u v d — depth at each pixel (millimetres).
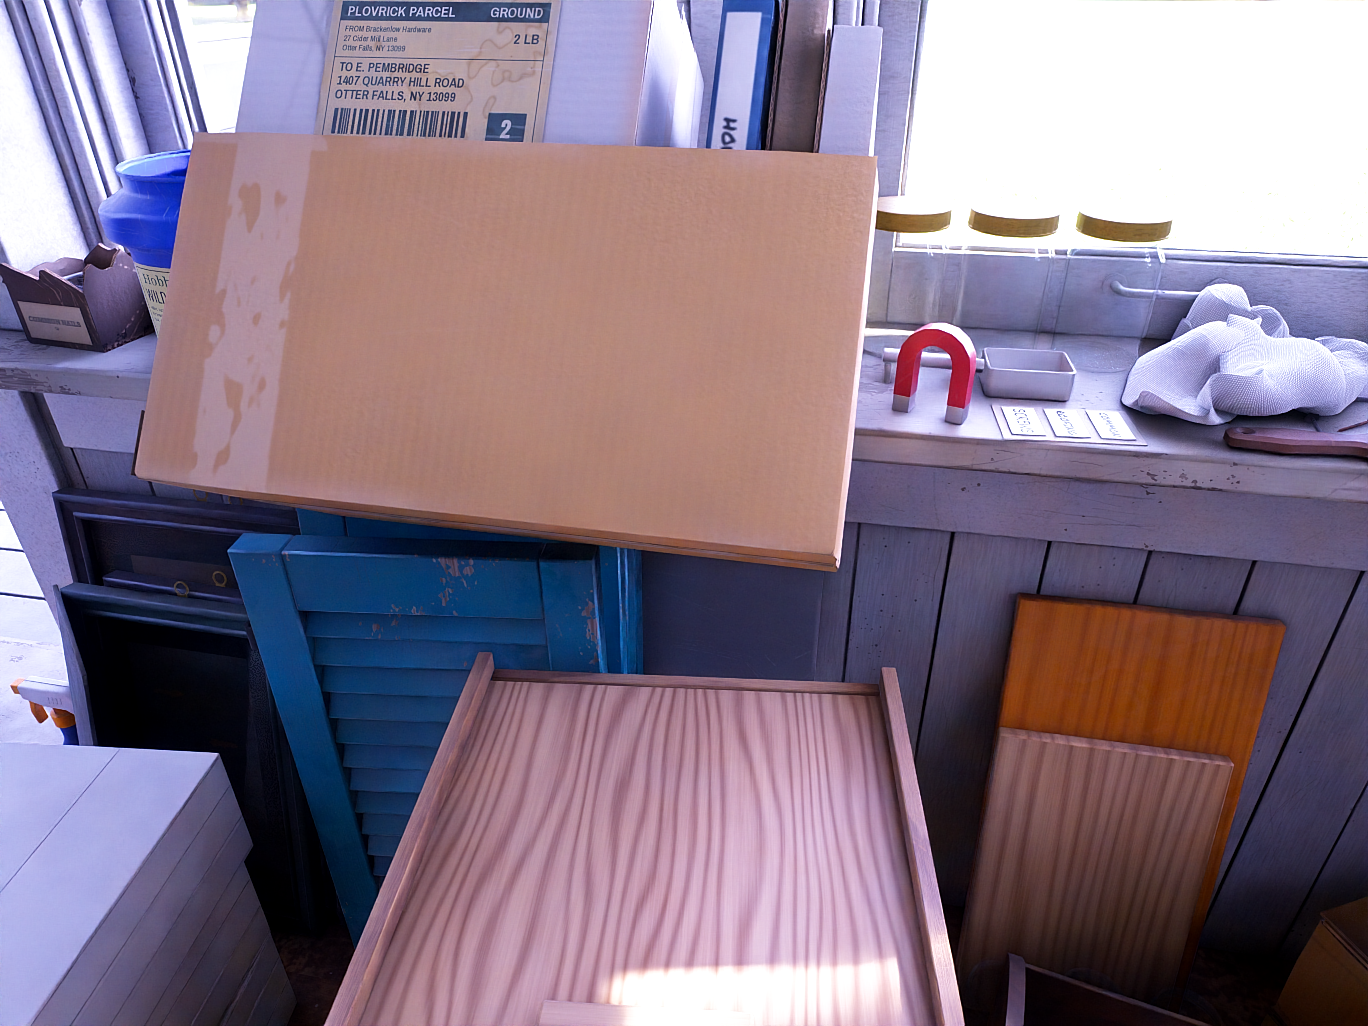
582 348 505
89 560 1057
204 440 538
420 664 788
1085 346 867
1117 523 826
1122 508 817
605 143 538
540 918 575
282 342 535
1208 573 853
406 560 728
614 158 513
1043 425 714
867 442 717
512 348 511
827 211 490
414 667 788
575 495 497
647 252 504
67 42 885
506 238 518
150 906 762
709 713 734
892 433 710
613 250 507
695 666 982
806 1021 518
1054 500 826
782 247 492
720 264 497
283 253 541
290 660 791
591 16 547
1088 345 870
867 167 490
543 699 749
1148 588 873
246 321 540
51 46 874
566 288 509
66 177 932
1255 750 943
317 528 844
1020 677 913
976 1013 1035
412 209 530
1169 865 930
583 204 513
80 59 901
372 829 906
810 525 476
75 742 1217
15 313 908
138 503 1011
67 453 1057
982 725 997
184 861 808
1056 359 787
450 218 525
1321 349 697
